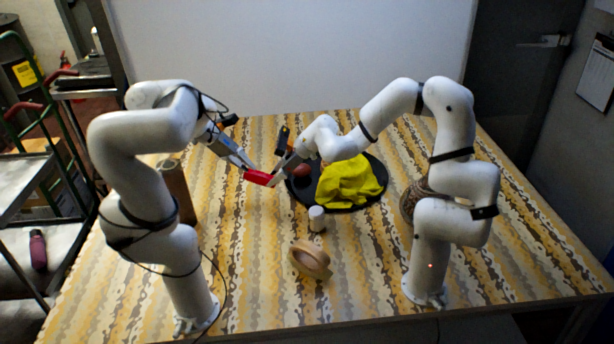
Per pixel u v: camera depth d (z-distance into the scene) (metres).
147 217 0.781
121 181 0.714
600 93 1.883
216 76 1.833
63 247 1.641
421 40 1.828
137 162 0.751
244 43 1.757
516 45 1.930
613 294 1.093
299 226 1.332
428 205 0.931
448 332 1.614
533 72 2.099
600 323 1.448
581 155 2.076
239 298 1.110
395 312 1.056
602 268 1.148
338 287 1.127
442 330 1.622
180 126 0.722
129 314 1.081
